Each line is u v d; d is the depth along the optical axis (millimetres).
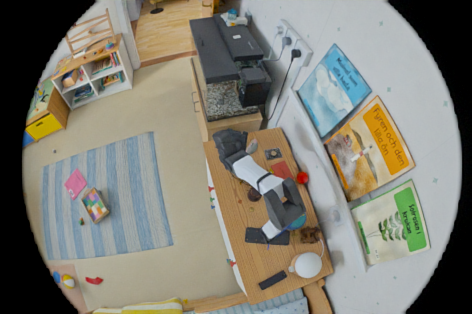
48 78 1596
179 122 2017
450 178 301
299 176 1011
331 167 668
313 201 1025
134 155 1832
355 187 610
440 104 293
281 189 592
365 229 581
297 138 1046
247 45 988
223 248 1618
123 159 1805
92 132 1880
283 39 774
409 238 430
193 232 1642
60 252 1351
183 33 2626
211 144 1084
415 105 372
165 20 2782
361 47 481
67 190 1595
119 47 1634
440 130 313
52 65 1509
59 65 1459
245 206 979
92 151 1796
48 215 1461
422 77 321
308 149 967
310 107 748
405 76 373
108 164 1767
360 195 594
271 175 612
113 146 1843
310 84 724
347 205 646
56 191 1575
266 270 873
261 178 606
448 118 280
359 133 570
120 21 1551
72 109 1945
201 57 952
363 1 379
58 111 1684
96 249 1452
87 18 1293
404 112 415
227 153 755
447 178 311
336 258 884
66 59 1503
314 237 893
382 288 562
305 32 709
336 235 864
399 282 477
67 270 1299
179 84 2210
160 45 2483
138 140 1894
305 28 698
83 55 1534
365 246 579
